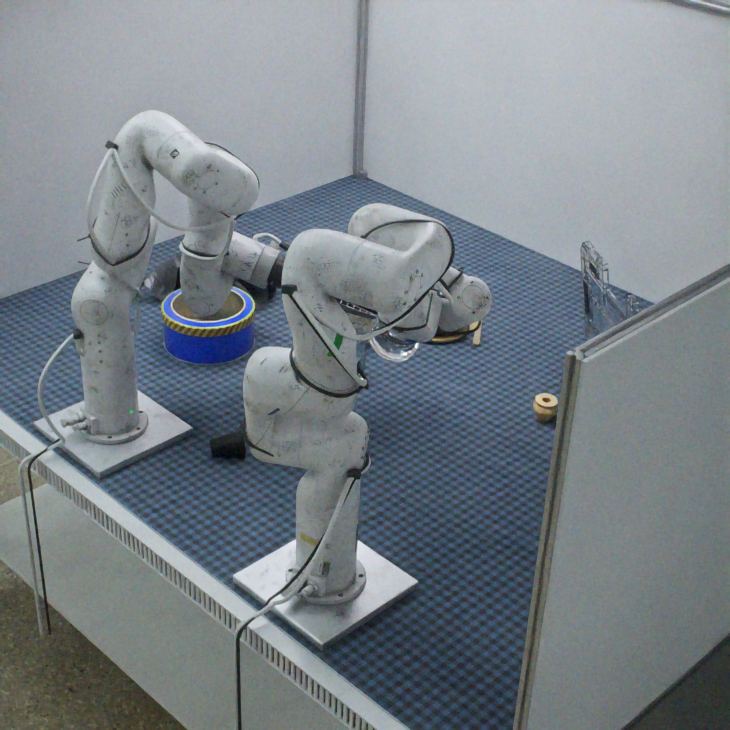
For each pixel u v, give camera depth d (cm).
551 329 272.0
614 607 159.4
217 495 218.6
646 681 178.9
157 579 276.5
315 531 188.6
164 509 214.8
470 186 311.7
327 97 320.0
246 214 315.1
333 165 331.8
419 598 198.4
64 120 267.2
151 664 255.0
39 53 256.4
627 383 136.4
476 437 236.5
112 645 259.0
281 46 302.0
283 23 299.5
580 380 129.3
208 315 233.0
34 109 260.9
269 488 220.9
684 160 264.9
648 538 158.2
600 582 153.1
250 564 203.7
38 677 282.2
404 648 189.0
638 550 157.5
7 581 308.5
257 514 214.6
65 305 272.8
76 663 286.3
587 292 250.6
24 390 244.1
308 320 163.0
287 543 208.5
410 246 170.3
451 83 304.1
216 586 199.4
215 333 250.5
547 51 280.3
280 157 316.8
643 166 272.9
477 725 176.8
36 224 272.8
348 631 190.7
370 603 194.7
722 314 146.6
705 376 150.4
